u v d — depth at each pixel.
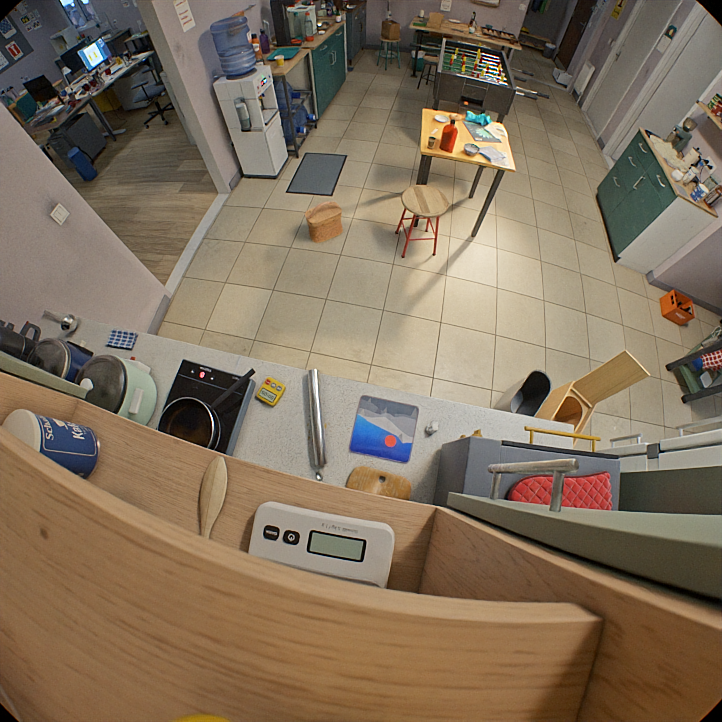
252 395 0.968
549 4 3.479
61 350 0.828
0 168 0.702
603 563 0.103
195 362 0.948
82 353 0.922
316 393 0.932
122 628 0.072
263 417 0.944
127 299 1.694
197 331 2.038
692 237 1.672
